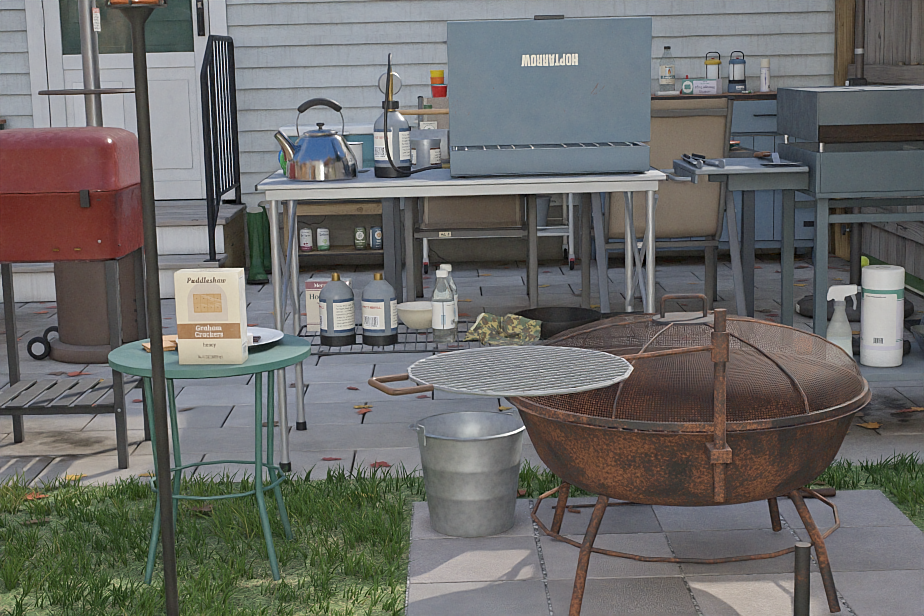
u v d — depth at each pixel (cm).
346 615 303.6
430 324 440.1
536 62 392.8
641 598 308.6
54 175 404.1
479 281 753.8
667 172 441.2
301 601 314.1
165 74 809.2
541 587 316.3
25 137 405.4
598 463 290.3
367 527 357.1
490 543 345.8
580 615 300.0
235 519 365.6
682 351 266.8
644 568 326.5
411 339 602.2
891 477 384.6
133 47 242.6
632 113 397.1
